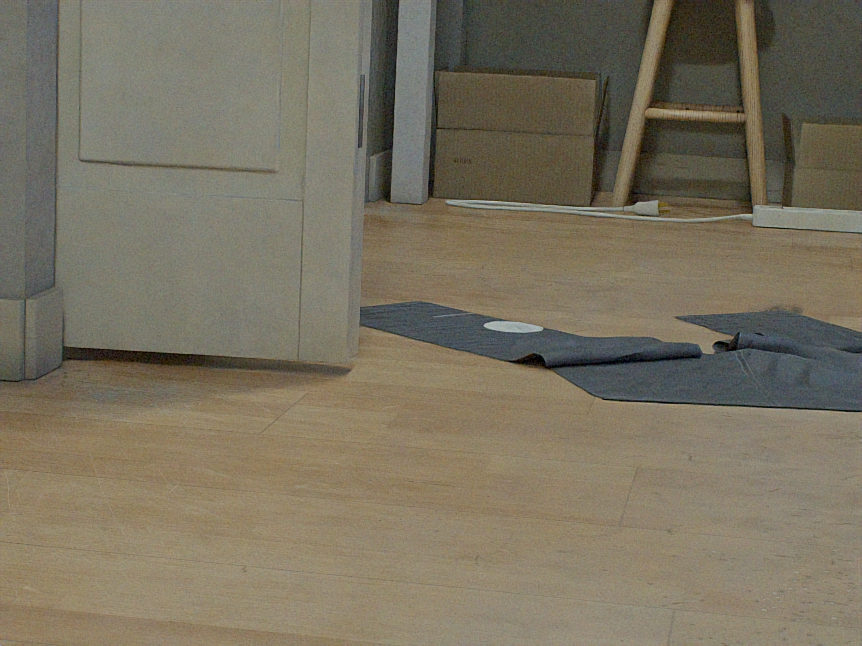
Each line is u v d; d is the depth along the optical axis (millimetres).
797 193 3582
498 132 3674
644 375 2137
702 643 1289
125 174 2048
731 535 1543
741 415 1972
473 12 3954
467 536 1507
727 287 2792
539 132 3663
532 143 3668
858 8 3817
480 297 2609
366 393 1993
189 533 1481
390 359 2170
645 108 3629
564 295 2657
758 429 1914
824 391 2096
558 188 3676
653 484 1687
